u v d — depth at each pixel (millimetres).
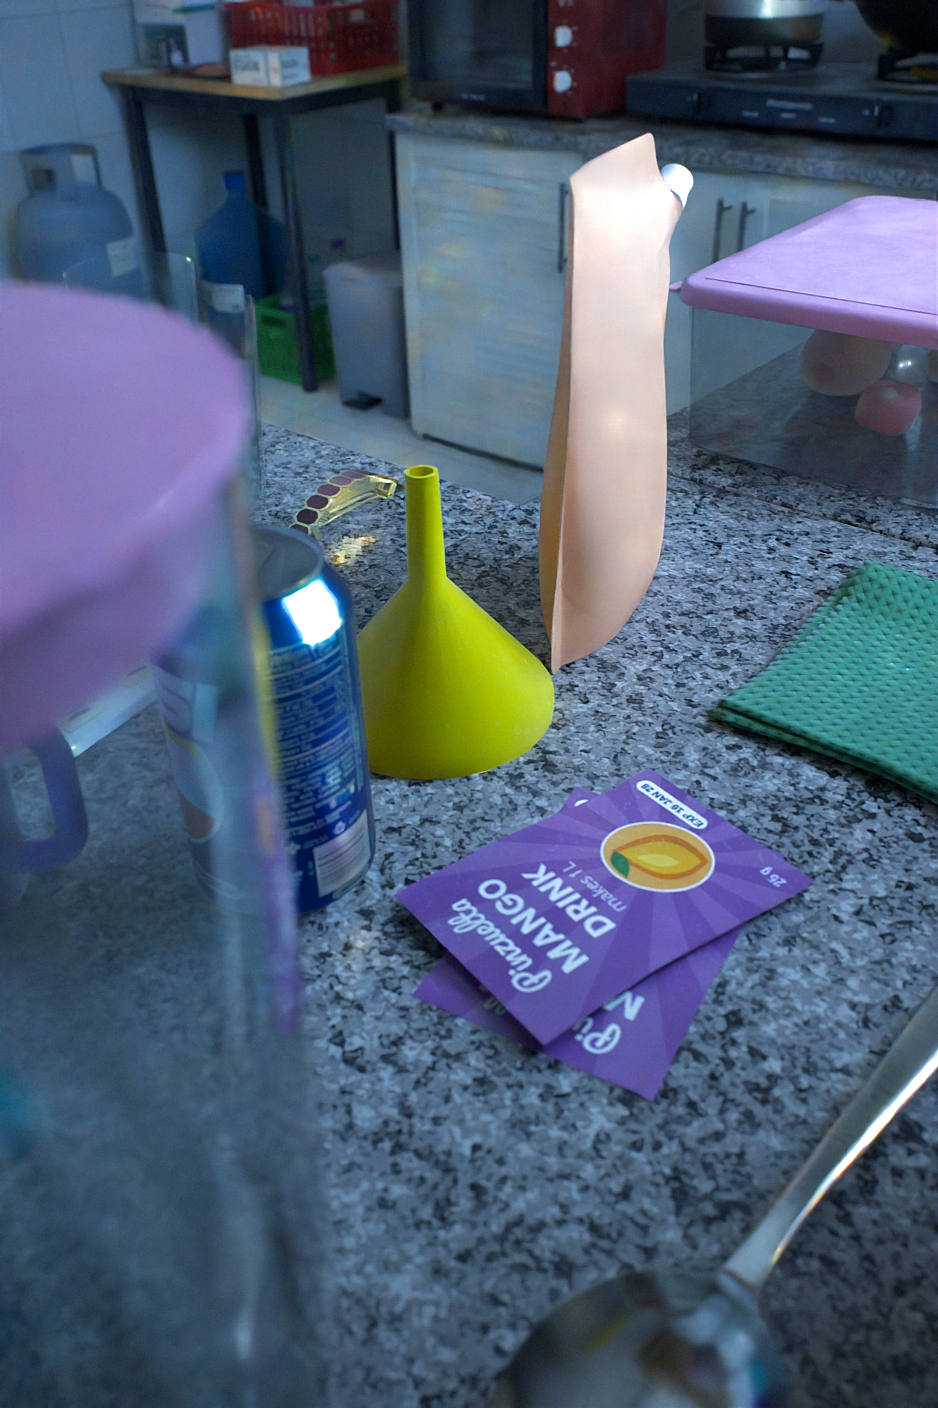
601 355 462
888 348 773
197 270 3732
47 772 369
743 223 2148
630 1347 275
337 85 2976
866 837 428
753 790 452
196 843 390
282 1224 311
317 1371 280
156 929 402
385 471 710
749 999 368
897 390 712
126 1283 300
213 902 412
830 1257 299
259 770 360
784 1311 288
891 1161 321
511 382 2725
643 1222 309
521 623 560
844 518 640
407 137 2603
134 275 3197
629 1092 342
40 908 412
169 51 3112
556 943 378
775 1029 358
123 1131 337
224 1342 287
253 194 3694
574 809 438
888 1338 282
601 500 487
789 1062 348
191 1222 313
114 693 511
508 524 646
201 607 340
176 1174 325
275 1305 294
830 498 660
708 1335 275
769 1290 293
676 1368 273
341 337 3123
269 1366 282
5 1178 325
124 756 483
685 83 2251
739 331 2294
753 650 533
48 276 3096
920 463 694
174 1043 362
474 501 672
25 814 455
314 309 3293
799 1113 334
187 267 3701
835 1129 310
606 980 365
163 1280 300
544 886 399
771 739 478
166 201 3567
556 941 378
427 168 2618
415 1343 285
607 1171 321
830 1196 313
